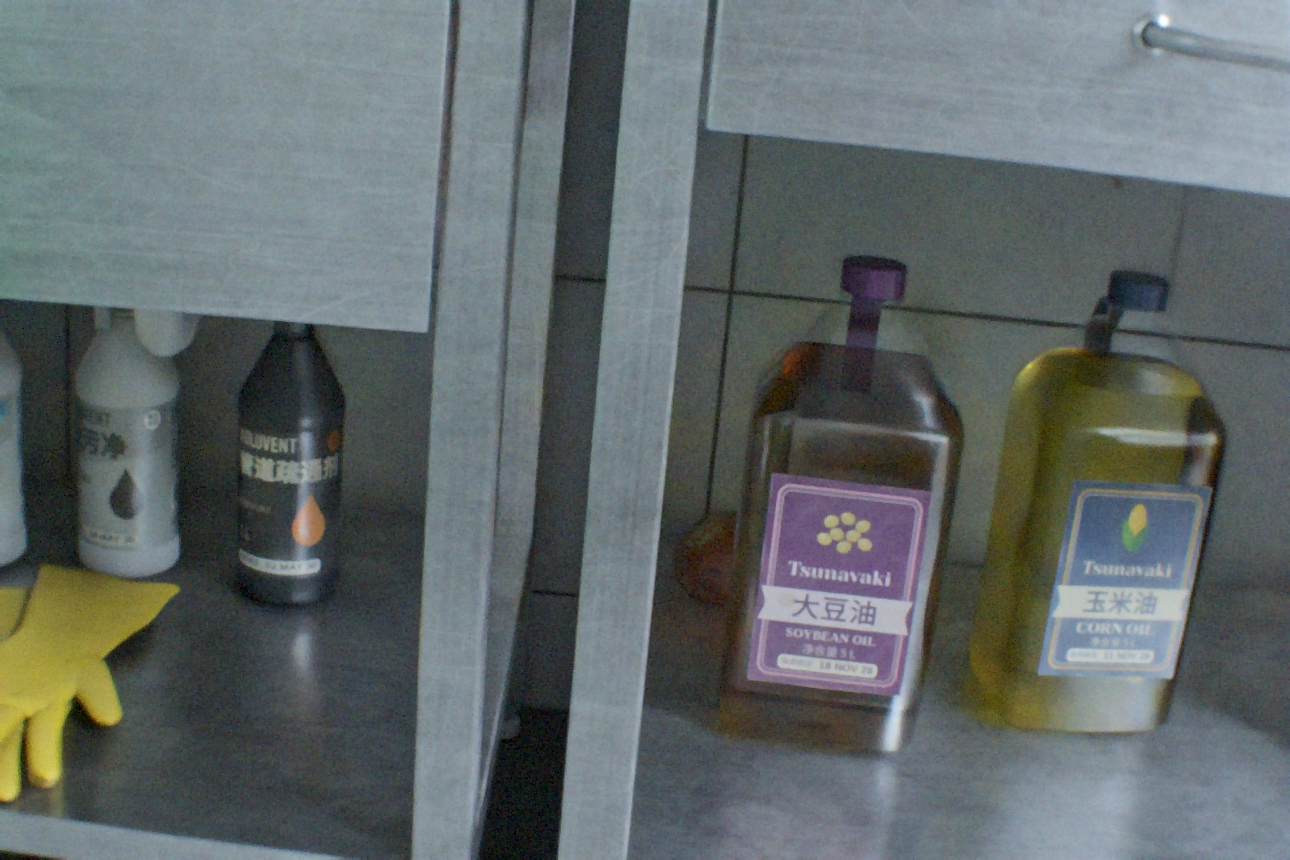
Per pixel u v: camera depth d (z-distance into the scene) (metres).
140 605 1.316
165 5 0.880
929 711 1.312
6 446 1.367
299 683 1.265
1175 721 1.321
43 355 1.594
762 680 1.216
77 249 0.921
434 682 1.013
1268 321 1.564
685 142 0.859
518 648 1.599
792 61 0.840
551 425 1.607
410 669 1.305
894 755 1.242
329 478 1.367
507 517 1.560
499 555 1.527
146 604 1.321
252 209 0.913
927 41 0.835
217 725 1.192
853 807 1.167
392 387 1.598
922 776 1.215
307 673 1.282
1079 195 1.532
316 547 1.375
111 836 1.052
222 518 1.545
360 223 0.915
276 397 1.331
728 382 1.592
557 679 1.685
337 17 0.882
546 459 1.617
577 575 1.651
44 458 1.626
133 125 0.900
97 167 0.907
